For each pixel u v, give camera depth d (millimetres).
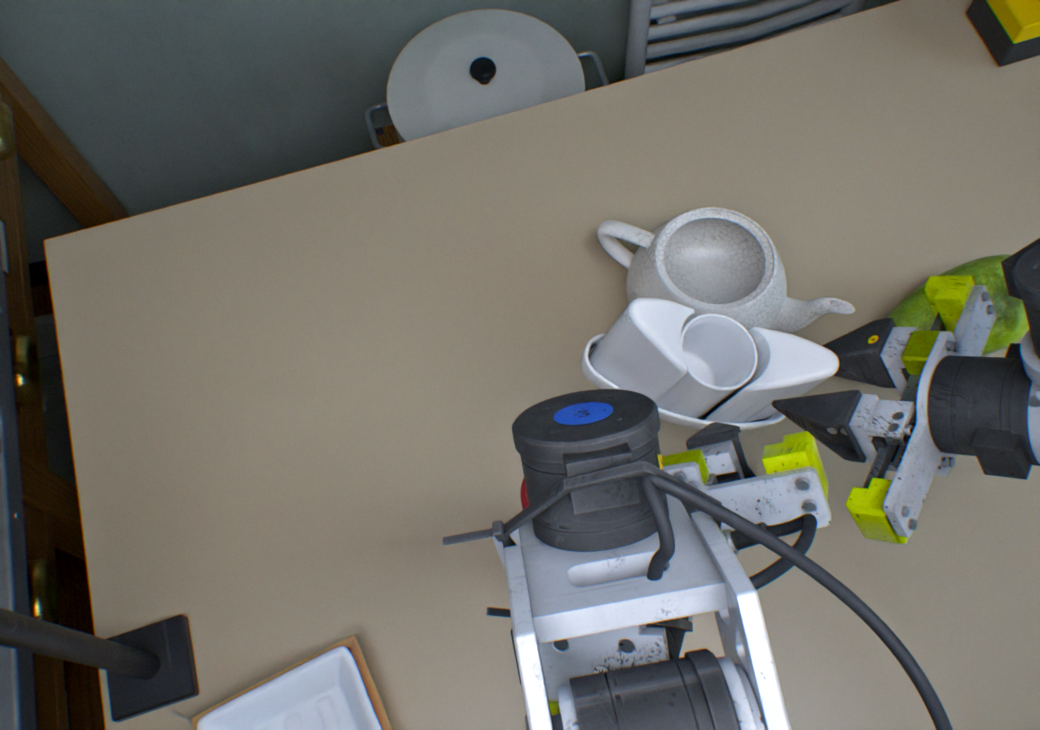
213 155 1671
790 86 967
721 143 946
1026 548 788
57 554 1622
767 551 795
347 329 888
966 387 541
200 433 856
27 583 946
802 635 770
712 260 890
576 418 394
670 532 348
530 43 1329
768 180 928
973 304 595
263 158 1712
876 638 767
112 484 842
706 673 335
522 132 961
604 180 936
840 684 755
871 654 763
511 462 833
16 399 1097
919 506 548
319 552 811
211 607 798
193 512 829
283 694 732
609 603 349
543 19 1592
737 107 961
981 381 537
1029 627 766
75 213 1585
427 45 1340
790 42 987
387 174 949
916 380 576
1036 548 788
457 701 762
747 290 877
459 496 824
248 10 1417
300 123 1657
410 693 766
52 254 931
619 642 384
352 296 900
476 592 793
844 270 888
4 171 1253
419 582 798
